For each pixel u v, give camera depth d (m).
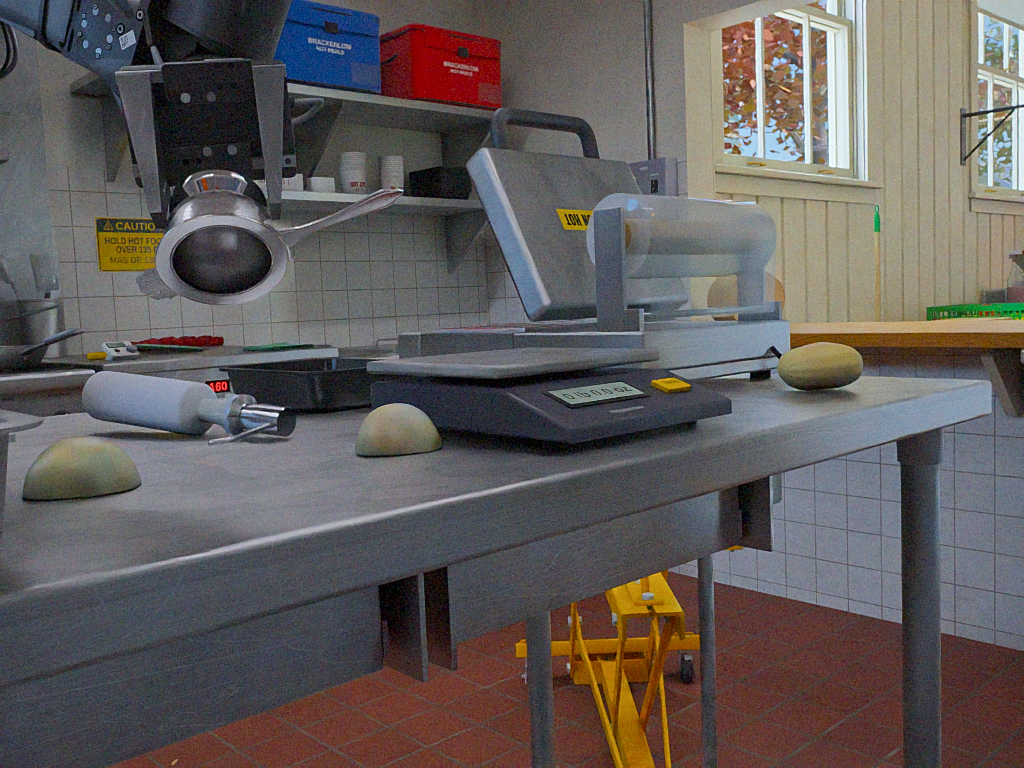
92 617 0.412
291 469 0.666
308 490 0.586
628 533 0.978
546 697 1.573
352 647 0.756
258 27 0.647
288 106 0.612
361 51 3.297
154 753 2.258
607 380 0.792
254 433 0.791
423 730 2.320
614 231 1.034
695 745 2.183
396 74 3.540
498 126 1.223
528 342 1.139
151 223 3.178
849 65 4.353
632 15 3.461
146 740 0.646
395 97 3.558
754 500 1.111
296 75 3.133
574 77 3.693
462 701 2.479
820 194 4.109
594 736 2.250
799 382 1.019
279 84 0.579
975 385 1.037
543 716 1.574
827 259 4.210
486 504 0.563
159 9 0.661
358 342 3.748
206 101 0.583
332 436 0.829
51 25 0.707
